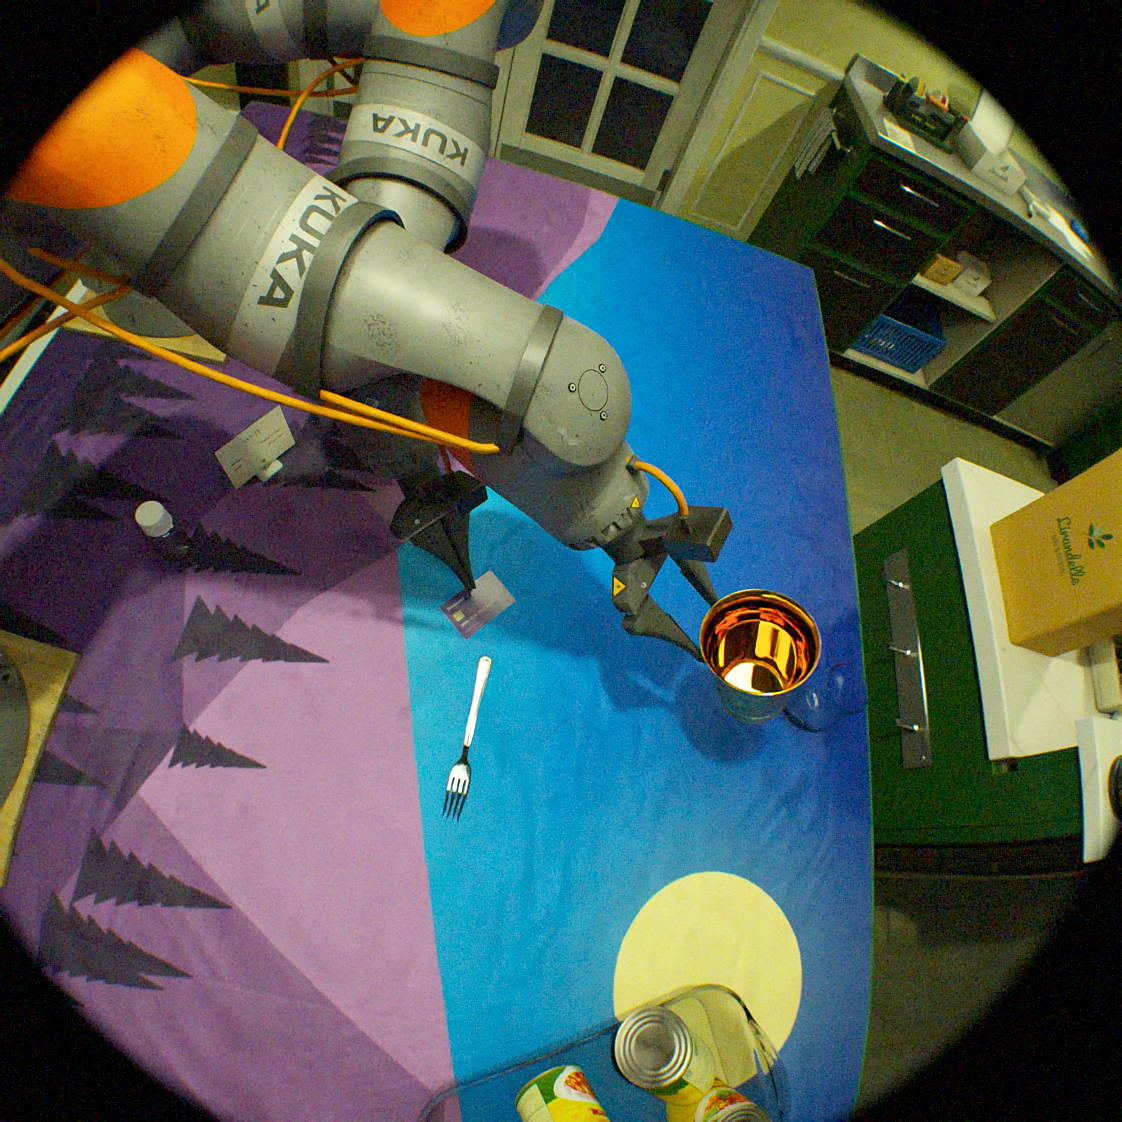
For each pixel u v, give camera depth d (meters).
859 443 2.214
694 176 2.139
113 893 0.502
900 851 1.012
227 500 0.698
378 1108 0.477
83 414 0.697
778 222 2.060
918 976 1.403
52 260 0.316
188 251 0.289
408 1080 0.495
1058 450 2.476
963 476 0.881
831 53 1.639
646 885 0.625
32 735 0.529
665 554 0.525
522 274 0.986
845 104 1.674
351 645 0.662
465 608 0.711
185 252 0.287
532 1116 0.454
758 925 0.631
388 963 0.538
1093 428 2.281
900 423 2.338
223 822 0.556
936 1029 1.340
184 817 0.548
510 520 0.778
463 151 0.472
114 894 0.501
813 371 1.063
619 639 0.742
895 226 1.715
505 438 0.378
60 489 0.651
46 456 0.663
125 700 0.579
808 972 0.619
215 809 0.559
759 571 0.839
